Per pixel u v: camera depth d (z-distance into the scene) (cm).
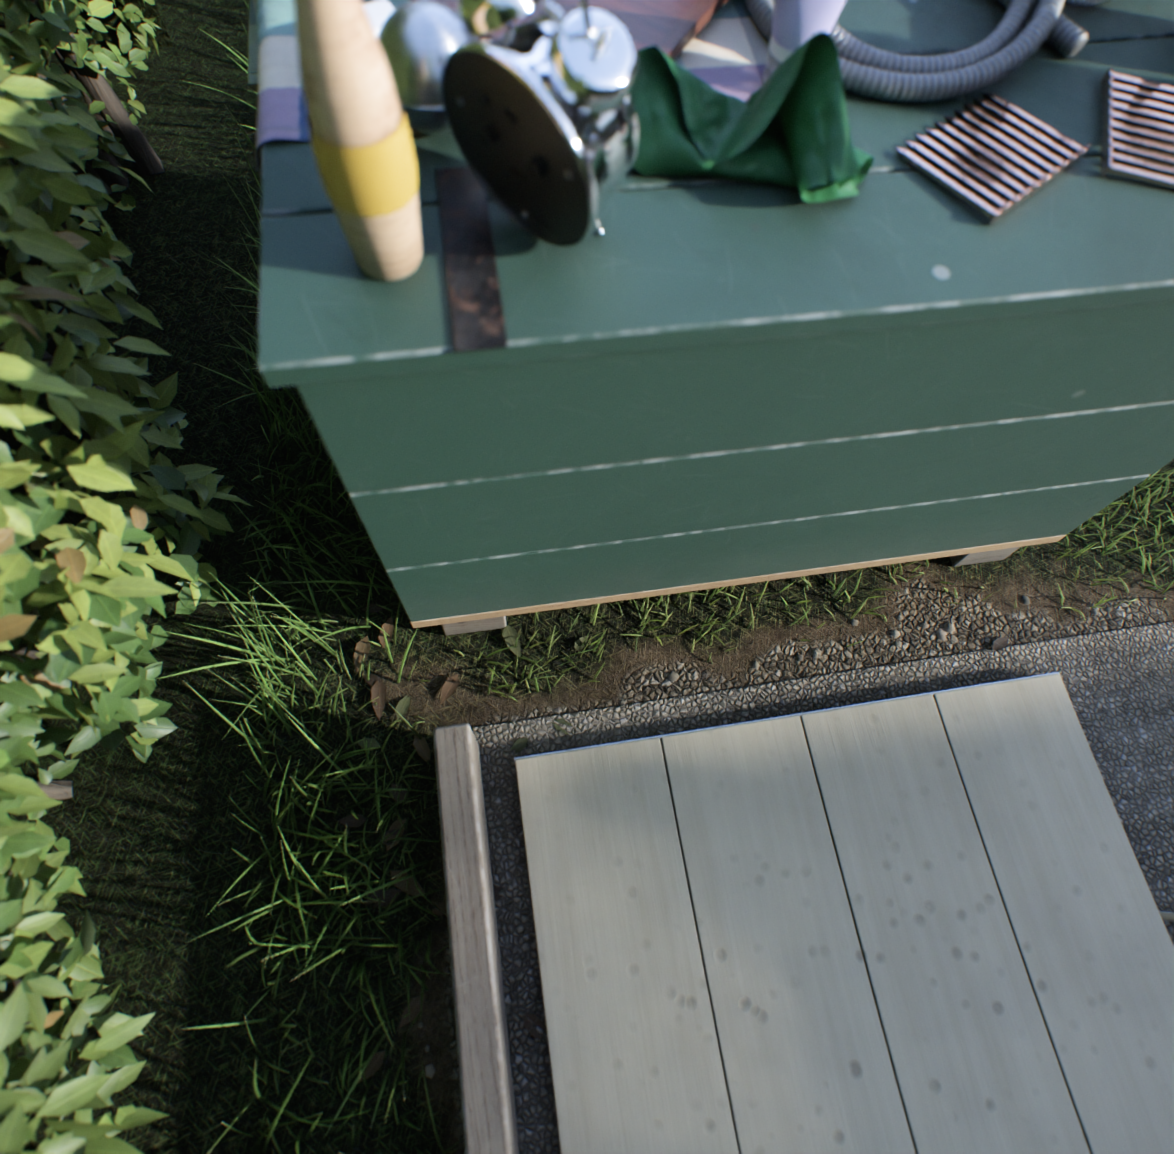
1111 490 85.0
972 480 76.4
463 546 71.5
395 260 45.0
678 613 99.1
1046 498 84.0
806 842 85.3
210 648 94.1
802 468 68.1
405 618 96.9
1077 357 58.6
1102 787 89.5
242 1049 77.4
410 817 87.3
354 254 45.6
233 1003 79.0
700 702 94.1
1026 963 81.5
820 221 50.8
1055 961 81.7
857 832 86.0
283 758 89.3
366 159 38.4
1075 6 62.2
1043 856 86.0
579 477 63.3
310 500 103.1
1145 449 76.4
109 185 123.2
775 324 47.5
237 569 98.5
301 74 36.0
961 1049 77.9
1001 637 99.6
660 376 52.4
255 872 84.2
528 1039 78.6
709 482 67.7
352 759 89.7
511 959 81.6
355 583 92.2
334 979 80.4
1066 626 101.2
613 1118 73.9
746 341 50.4
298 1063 77.2
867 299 48.2
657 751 88.6
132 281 116.7
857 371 55.6
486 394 51.1
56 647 59.2
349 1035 78.4
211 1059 77.0
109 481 59.7
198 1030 77.9
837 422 61.8
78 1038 66.2
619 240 49.1
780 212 51.0
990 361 57.2
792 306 47.6
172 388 89.6
